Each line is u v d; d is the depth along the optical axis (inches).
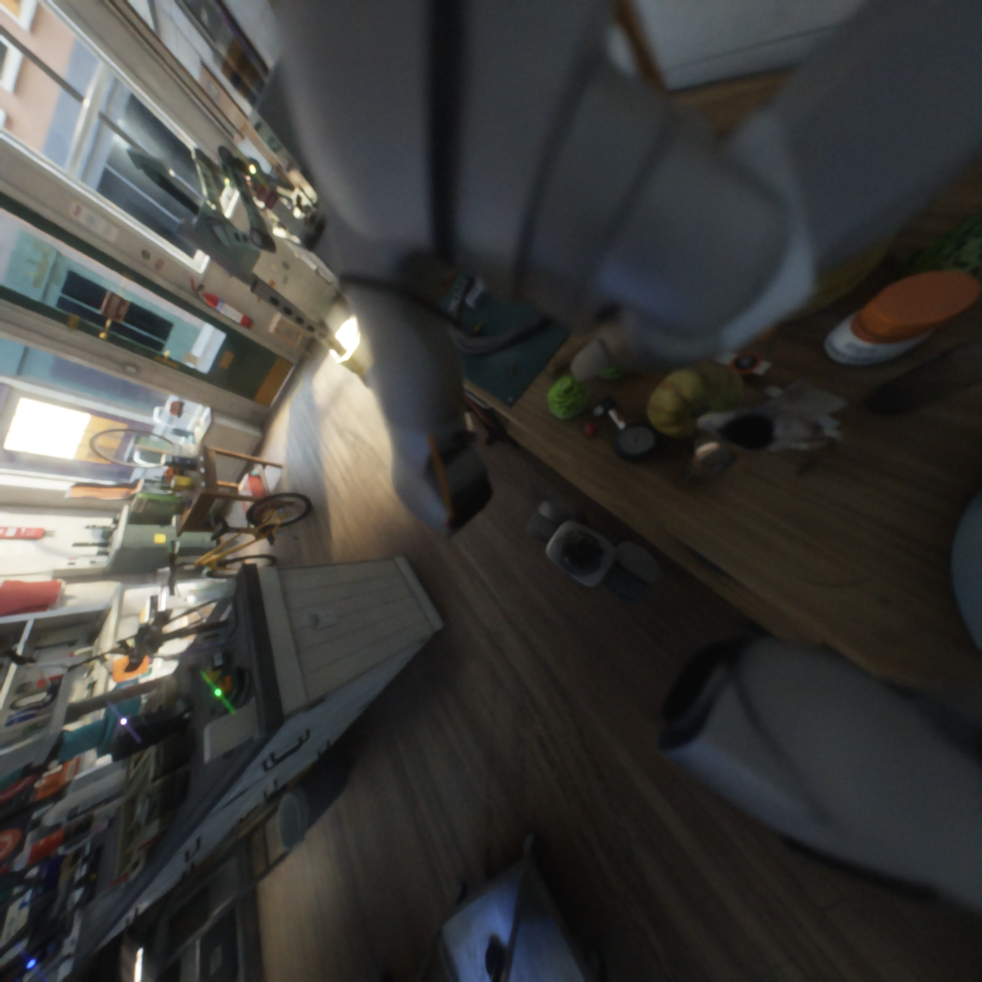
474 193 2.83
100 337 94.17
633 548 20.00
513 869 35.25
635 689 37.37
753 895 28.43
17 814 63.84
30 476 107.99
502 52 2.18
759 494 10.76
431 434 5.88
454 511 7.45
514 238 3.01
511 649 47.61
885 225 2.57
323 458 100.11
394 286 3.95
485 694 48.26
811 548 9.71
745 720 3.70
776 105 2.55
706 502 11.58
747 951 27.85
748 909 28.40
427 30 2.10
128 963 46.21
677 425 10.85
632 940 32.23
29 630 80.41
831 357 10.45
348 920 52.44
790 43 11.41
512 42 2.14
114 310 91.17
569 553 15.43
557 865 37.53
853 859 3.03
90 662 72.46
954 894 2.42
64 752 45.39
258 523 82.71
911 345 9.01
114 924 34.06
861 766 2.99
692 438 12.37
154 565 118.75
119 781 39.17
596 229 2.78
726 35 12.28
